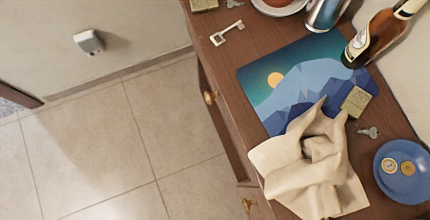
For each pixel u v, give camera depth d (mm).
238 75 567
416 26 470
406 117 566
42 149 1331
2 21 834
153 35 1199
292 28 596
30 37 938
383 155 528
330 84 563
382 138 542
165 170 1310
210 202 1277
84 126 1357
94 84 1383
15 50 968
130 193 1285
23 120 1363
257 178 524
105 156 1324
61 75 1218
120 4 953
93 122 1362
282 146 496
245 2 611
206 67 688
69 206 1271
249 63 573
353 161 531
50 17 890
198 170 1311
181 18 1161
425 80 492
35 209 1267
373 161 531
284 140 483
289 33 594
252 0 589
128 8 986
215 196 1284
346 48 544
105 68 1301
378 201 514
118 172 1307
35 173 1304
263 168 522
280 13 600
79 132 1350
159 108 1380
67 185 1292
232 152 1185
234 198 1282
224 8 607
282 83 563
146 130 1354
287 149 492
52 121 1363
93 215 1262
